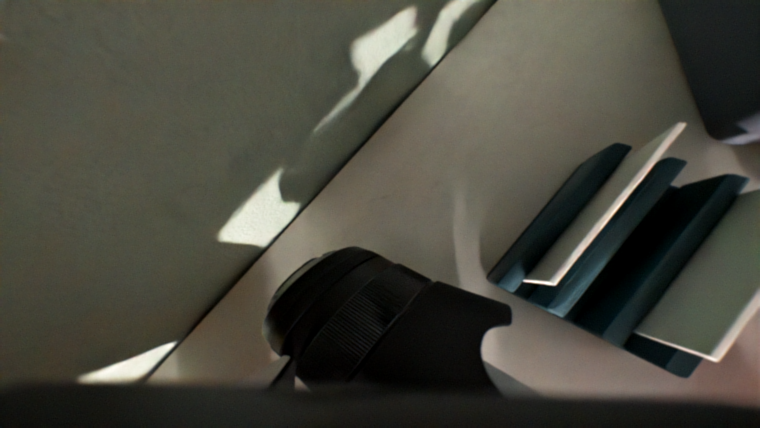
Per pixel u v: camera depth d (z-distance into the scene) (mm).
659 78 150
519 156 156
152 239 106
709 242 98
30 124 59
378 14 118
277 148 126
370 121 178
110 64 63
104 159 75
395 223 162
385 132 183
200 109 86
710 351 69
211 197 115
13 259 74
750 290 72
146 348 154
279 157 132
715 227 101
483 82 176
